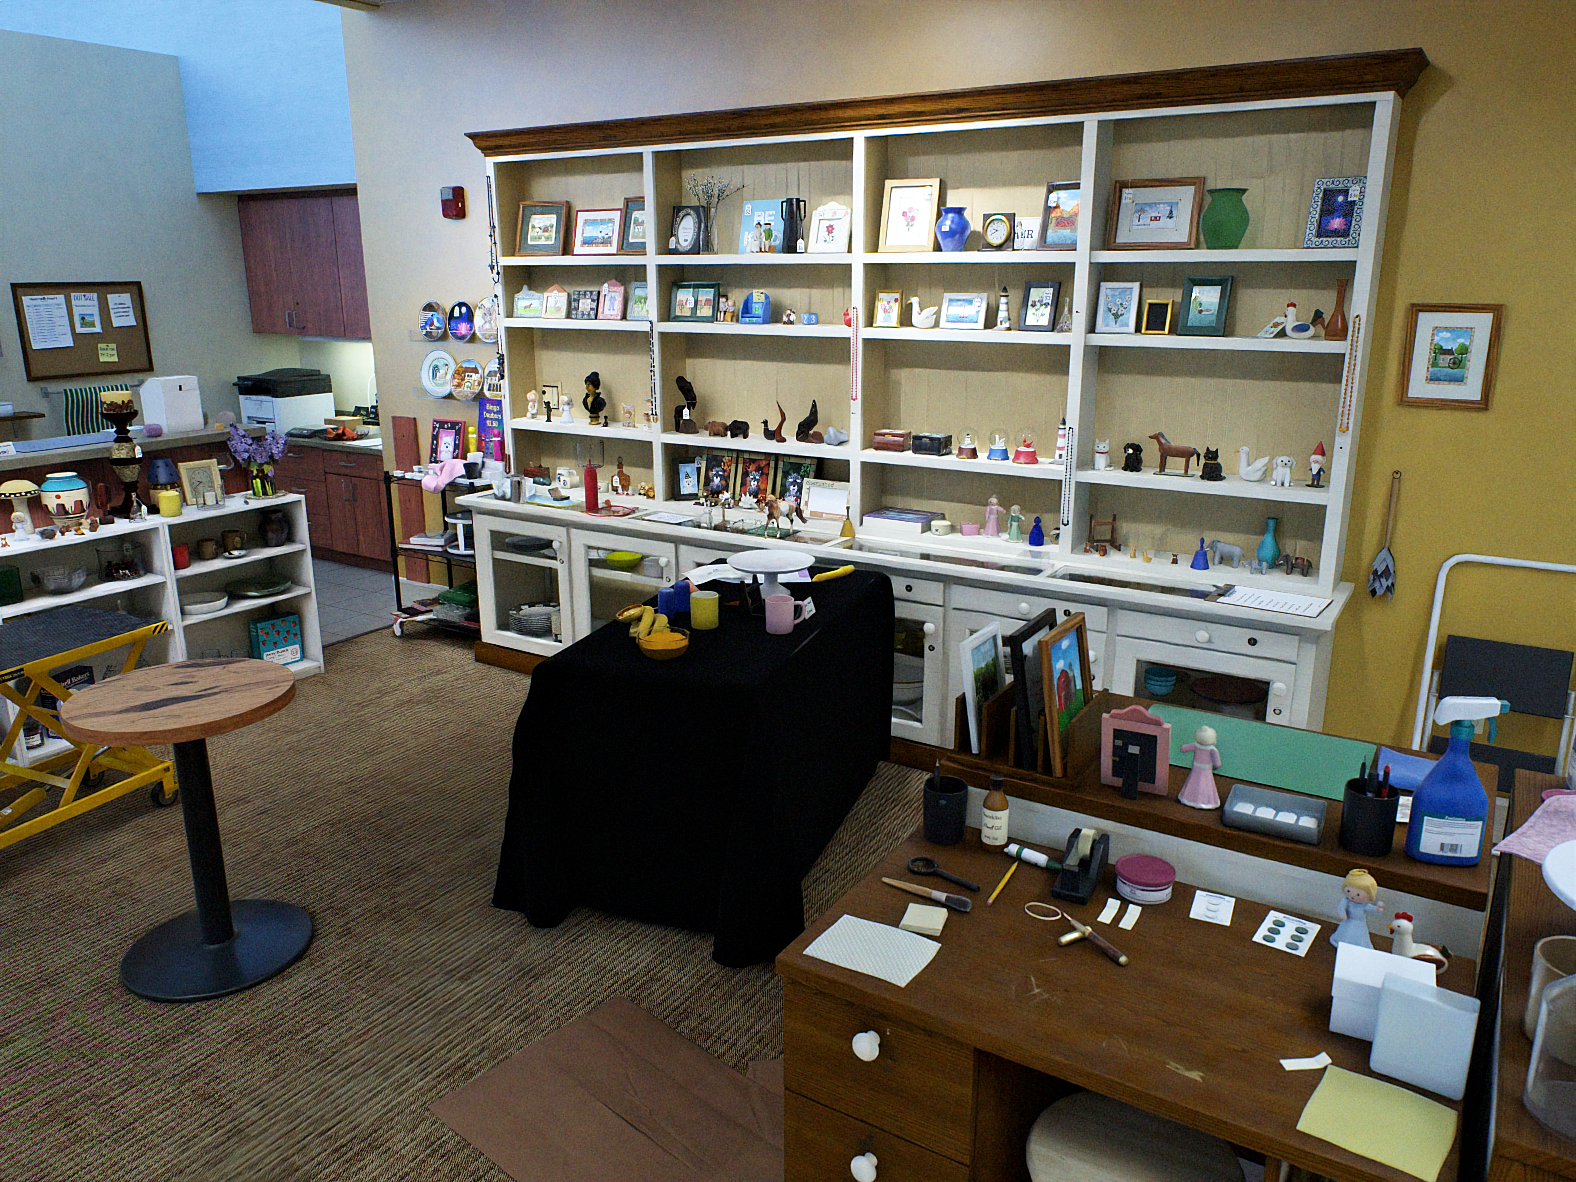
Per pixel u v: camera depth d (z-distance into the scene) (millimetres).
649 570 4693
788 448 4441
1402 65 3091
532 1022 2770
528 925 3179
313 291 6963
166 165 6787
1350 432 3388
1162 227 3696
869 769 3956
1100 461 3854
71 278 6431
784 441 4502
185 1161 2343
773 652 3116
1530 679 3410
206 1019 2786
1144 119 3686
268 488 4919
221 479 5197
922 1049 1660
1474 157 3257
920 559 4414
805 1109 1811
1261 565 3646
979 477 4264
